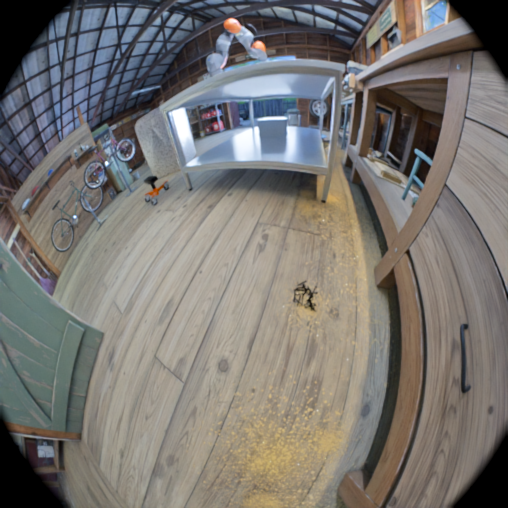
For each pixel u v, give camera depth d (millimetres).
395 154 935
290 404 320
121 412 229
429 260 195
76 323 269
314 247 662
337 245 654
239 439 257
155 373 381
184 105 778
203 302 558
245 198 980
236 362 418
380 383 279
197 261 691
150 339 465
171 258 725
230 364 414
